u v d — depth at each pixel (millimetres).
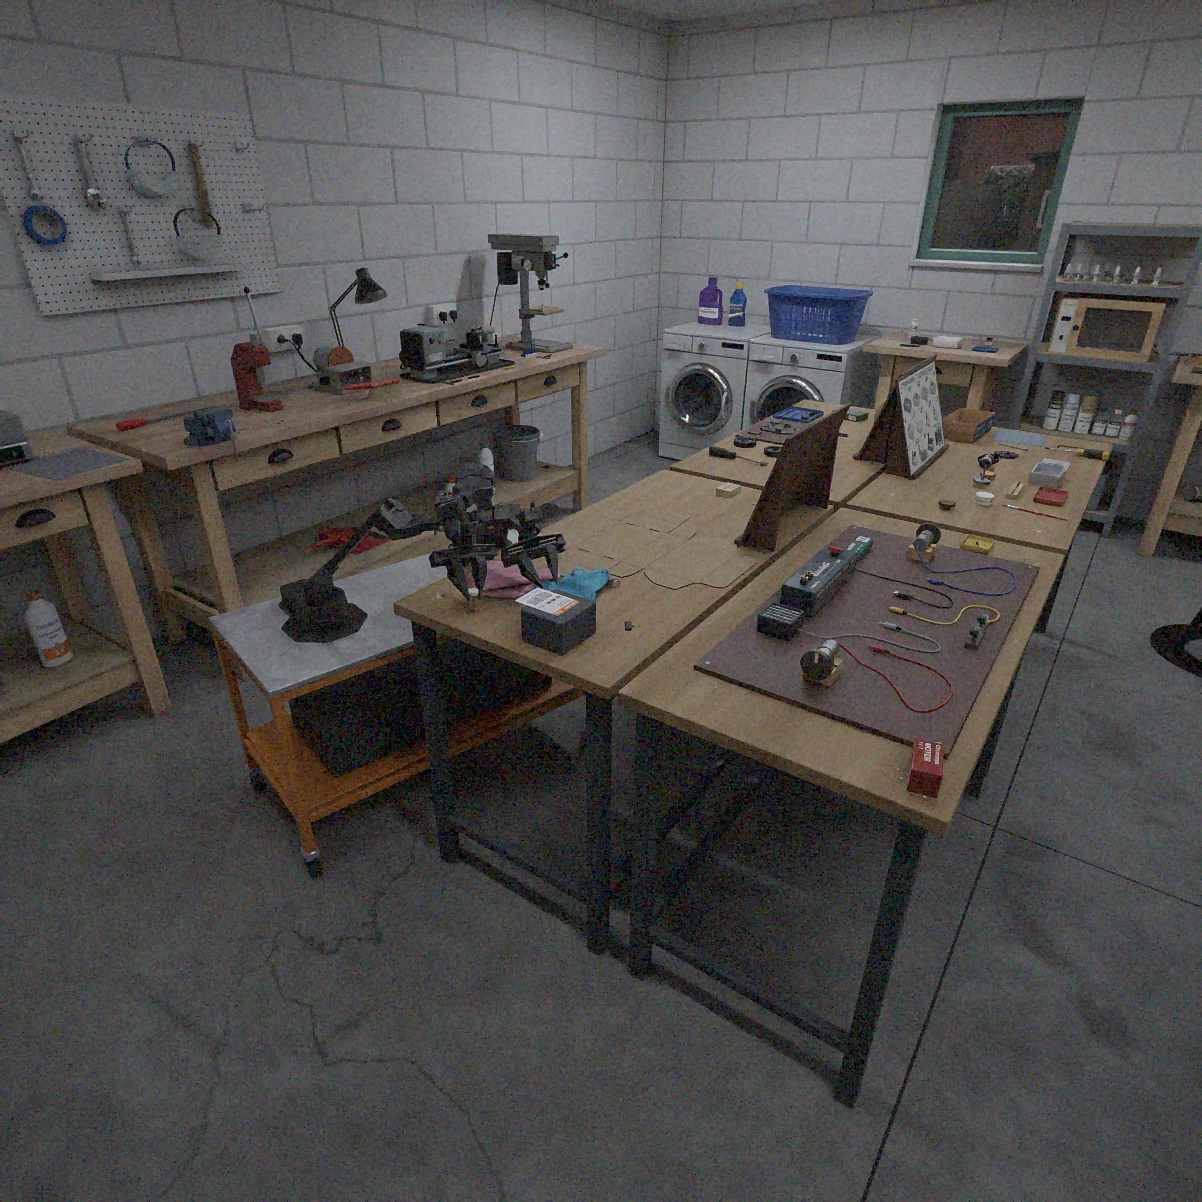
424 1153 1506
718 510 2318
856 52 4347
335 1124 1552
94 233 2636
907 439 2540
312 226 3292
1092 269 4112
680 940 1733
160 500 3083
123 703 2814
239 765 2514
